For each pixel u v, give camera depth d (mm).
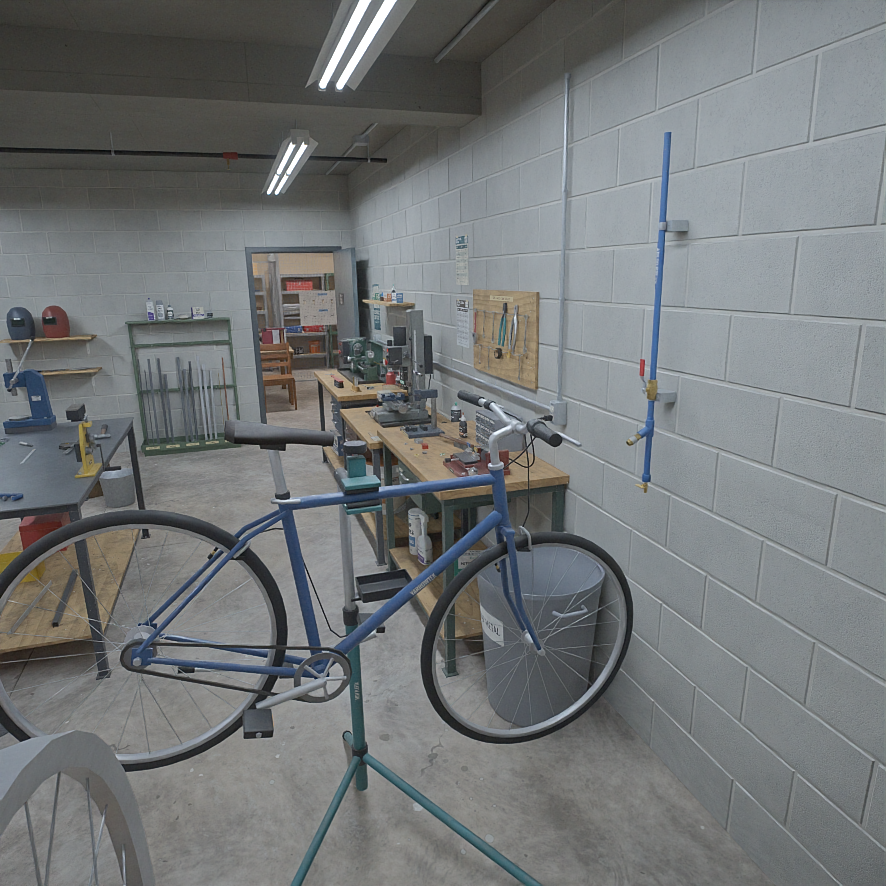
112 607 3131
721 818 2039
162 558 4125
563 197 2539
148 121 4264
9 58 2623
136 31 2713
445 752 2397
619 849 1972
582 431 2643
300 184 6643
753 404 1748
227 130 4589
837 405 1504
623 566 2449
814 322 1537
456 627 2955
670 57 1917
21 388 6274
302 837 2039
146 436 6724
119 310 6388
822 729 1629
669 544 2164
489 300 3397
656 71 1983
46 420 3945
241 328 6799
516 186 2996
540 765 2323
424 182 4308
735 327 1782
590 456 2606
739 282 1751
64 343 6301
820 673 1619
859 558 1483
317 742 2462
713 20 1739
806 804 1700
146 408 6687
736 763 1949
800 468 1619
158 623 3341
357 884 1875
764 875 1871
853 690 1531
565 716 1971
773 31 1558
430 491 1638
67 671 2936
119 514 1413
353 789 2230
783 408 1652
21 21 2565
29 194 5914
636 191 2142
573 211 2537
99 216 6138
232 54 2877
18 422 3898
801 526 1633
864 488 1454
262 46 2907
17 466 3195
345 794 2209
